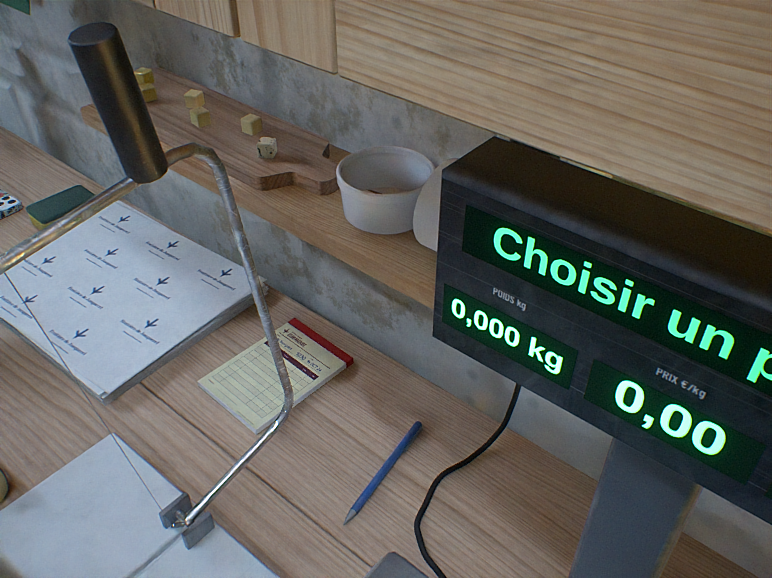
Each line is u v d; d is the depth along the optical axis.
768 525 0.656
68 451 0.749
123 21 0.936
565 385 0.333
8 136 1.281
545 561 0.658
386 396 0.812
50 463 0.737
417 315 0.844
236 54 0.816
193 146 0.467
